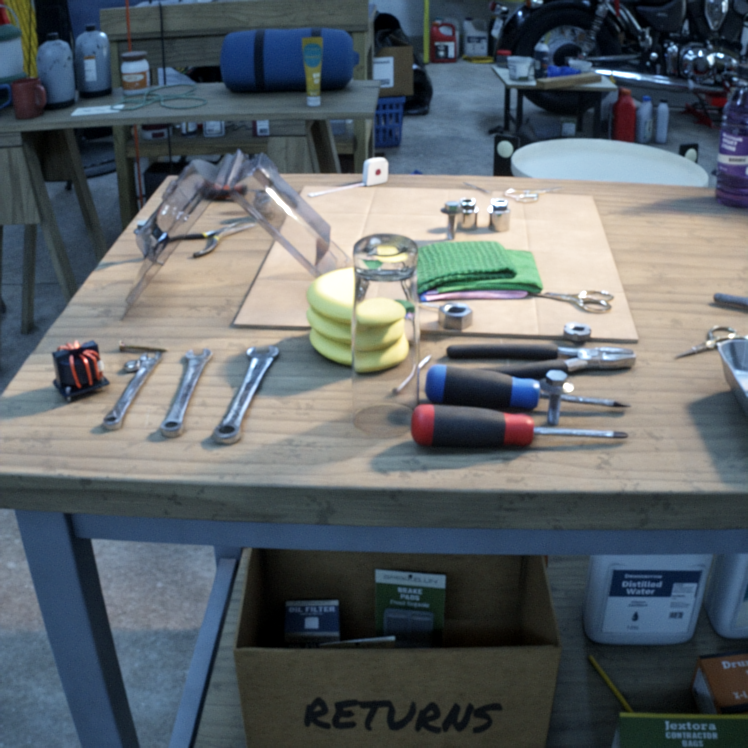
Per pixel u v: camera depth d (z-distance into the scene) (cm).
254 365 92.6
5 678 171.9
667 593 142.1
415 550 84.5
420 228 124.1
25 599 192.0
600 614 146.0
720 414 84.9
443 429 79.1
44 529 84.9
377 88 254.6
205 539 85.4
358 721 124.2
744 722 113.5
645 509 75.8
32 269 292.6
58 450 80.9
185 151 315.8
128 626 186.2
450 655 118.3
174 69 398.1
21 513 84.2
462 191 137.2
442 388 85.0
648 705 136.8
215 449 81.0
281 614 154.0
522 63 453.6
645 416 84.8
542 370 90.3
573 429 80.8
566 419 84.6
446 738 125.9
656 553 83.4
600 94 461.5
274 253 117.2
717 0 496.3
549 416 83.4
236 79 246.7
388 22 465.8
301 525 84.0
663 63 521.2
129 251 120.2
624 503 75.6
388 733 125.4
